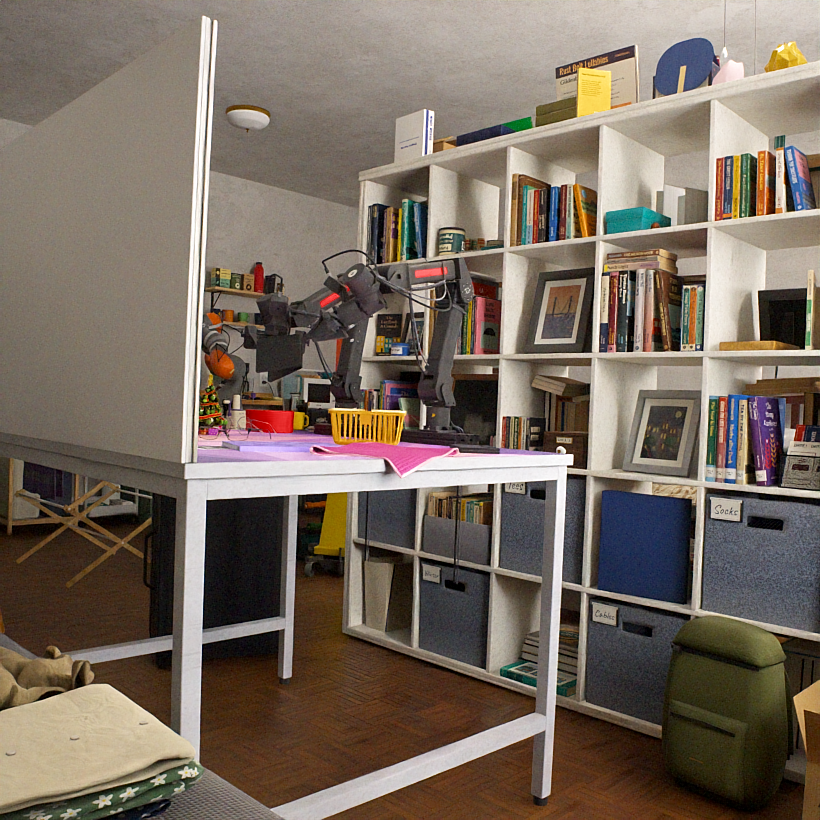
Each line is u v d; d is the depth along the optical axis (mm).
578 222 2531
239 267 6629
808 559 1994
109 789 796
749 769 1810
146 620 3263
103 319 1409
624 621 2350
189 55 1210
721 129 2200
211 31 1200
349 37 3940
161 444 1238
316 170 6305
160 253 1257
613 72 2695
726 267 2243
